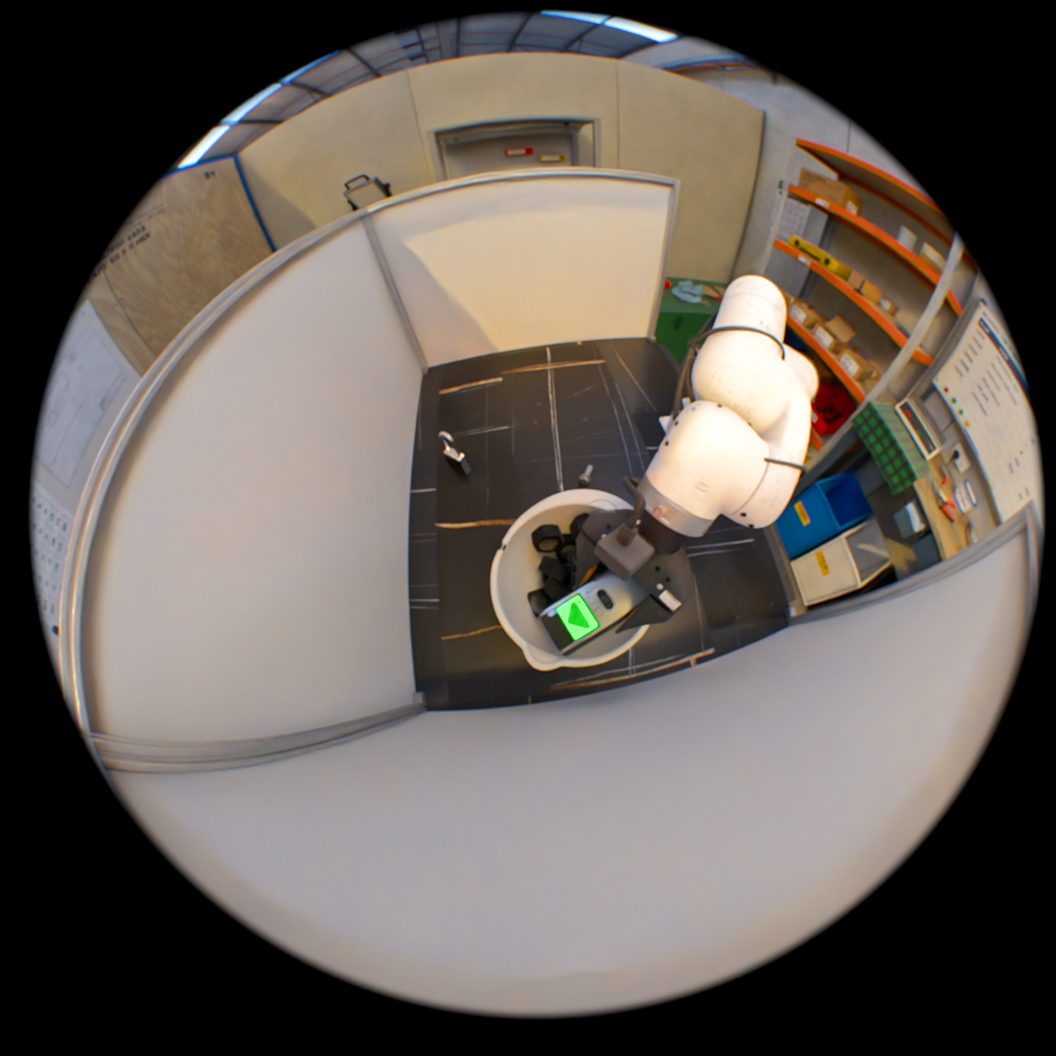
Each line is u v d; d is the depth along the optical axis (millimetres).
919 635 91
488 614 546
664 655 487
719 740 148
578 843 79
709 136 519
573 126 526
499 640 524
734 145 520
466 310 737
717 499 211
